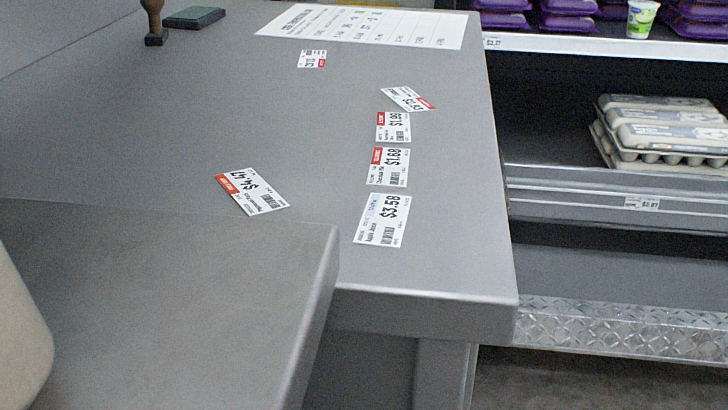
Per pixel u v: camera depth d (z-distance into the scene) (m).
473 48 0.837
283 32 0.879
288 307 0.263
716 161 1.499
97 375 0.227
